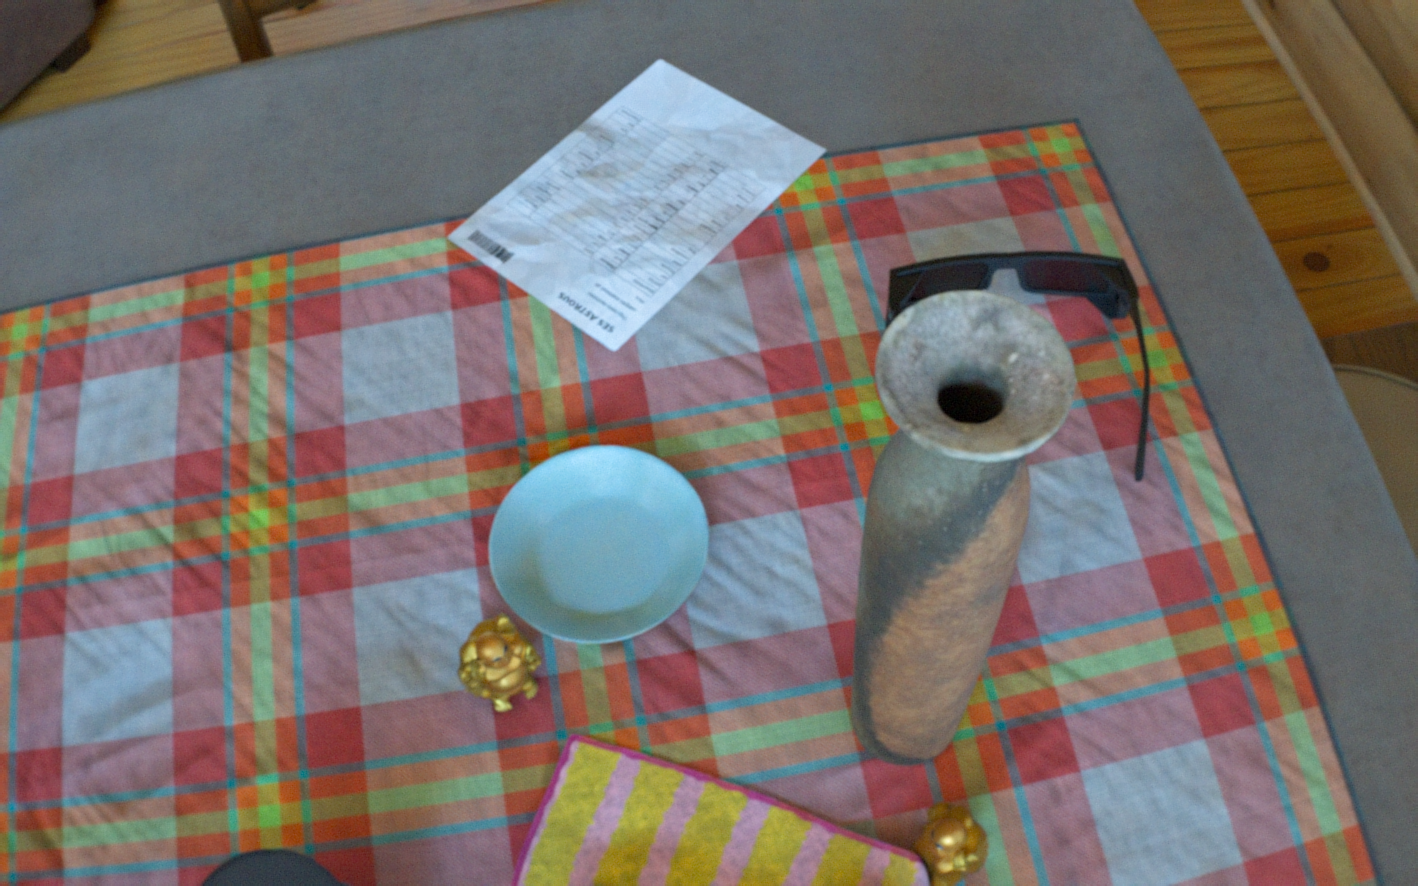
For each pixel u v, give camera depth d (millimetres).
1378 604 716
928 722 632
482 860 670
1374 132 1802
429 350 845
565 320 853
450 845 675
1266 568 737
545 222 897
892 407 448
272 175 937
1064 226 878
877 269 864
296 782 695
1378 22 1719
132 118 974
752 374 825
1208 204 880
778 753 696
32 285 896
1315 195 1894
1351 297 1789
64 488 801
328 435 814
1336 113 1901
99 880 664
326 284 879
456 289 871
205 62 2154
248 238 906
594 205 903
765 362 829
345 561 767
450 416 818
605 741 703
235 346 855
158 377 844
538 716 712
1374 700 688
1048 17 987
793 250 875
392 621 746
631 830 674
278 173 938
